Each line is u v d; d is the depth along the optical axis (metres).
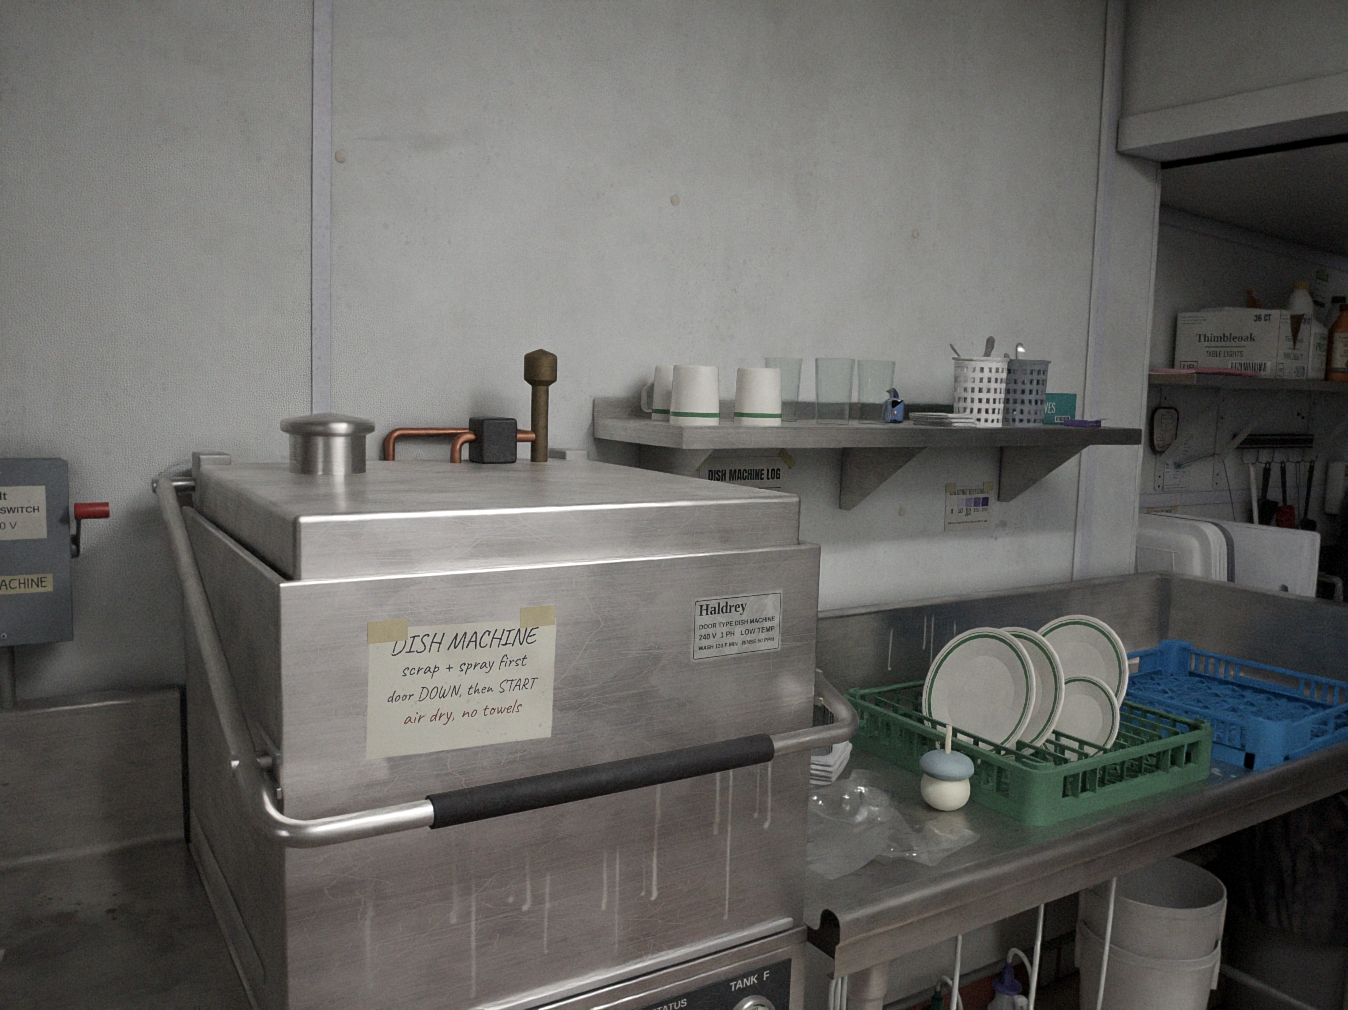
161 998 1.163
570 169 1.847
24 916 1.322
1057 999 2.752
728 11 1.983
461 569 1.079
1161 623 2.821
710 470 2.067
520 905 1.151
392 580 1.038
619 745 1.197
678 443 1.683
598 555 1.177
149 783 1.539
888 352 2.283
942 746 1.880
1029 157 2.454
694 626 1.234
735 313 2.062
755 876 1.324
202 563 1.356
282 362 1.627
